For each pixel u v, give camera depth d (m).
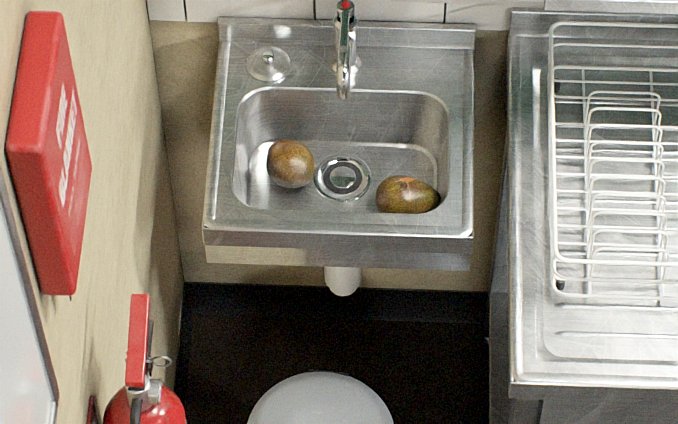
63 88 2.092
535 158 2.965
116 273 2.841
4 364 1.969
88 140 2.541
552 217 2.768
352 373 3.790
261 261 3.008
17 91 2.021
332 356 3.810
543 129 3.001
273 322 3.852
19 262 2.007
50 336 2.301
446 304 3.807
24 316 2.069
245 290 3.797
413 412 3.744
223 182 2.978
